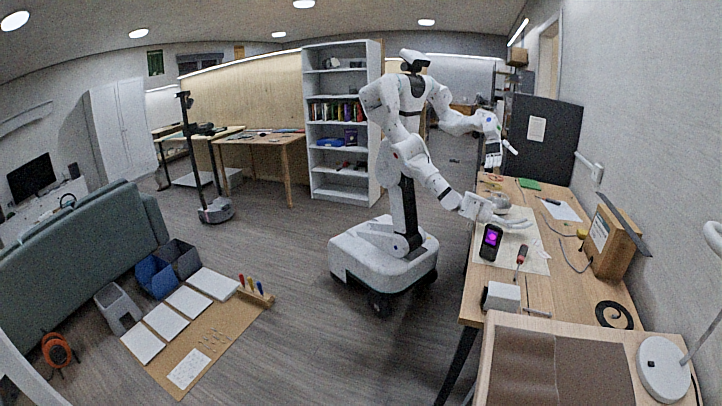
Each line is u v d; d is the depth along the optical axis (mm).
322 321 1632
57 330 1206
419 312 1680
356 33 6865
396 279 1479
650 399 249
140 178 4293
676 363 264
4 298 683
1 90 1291
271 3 3417
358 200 3006
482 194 1348
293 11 4097
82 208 1366
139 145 4088
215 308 1682
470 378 1234
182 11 2754
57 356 897
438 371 1294
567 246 914
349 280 1969
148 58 4057
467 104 6329
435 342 1466
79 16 1368
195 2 2569
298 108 3112
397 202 1473
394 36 6552
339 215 2840
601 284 706
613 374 330
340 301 1785
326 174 3362
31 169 2281
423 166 1100
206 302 1705
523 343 432
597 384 325
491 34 5575
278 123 3315
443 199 1053
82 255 1364
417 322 1608
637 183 707
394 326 1589
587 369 359
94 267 1465
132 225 1780
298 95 3030
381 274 1473
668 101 465
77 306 1308
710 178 306
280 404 1132
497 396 352
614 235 658
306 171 3491
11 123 1667
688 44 279
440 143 5622
